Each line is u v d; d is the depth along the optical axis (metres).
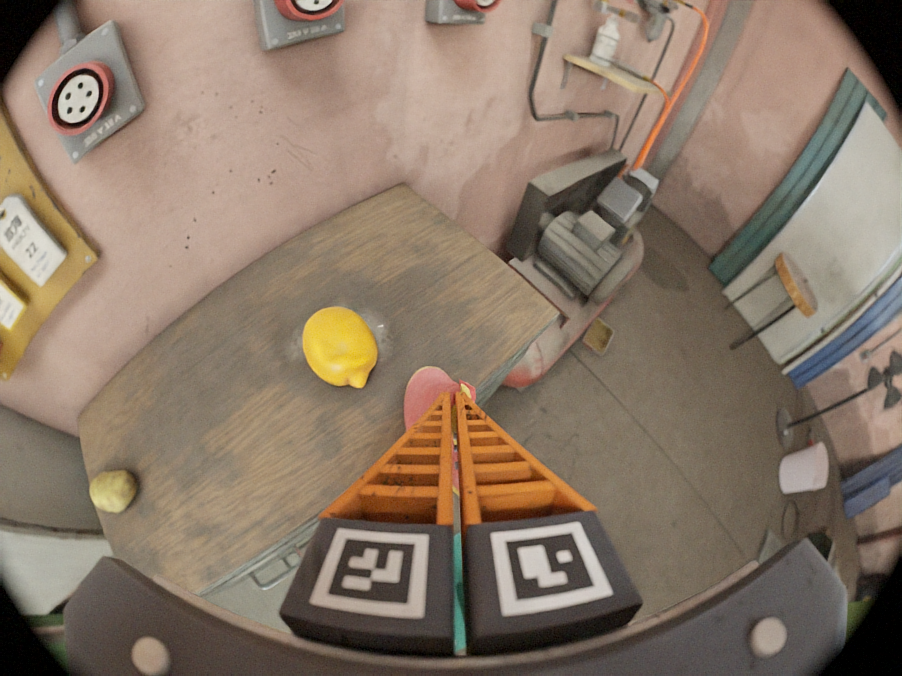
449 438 0.082
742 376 1.360
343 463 0.287
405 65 0.313
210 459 0.266
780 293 1.261
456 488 0.175
